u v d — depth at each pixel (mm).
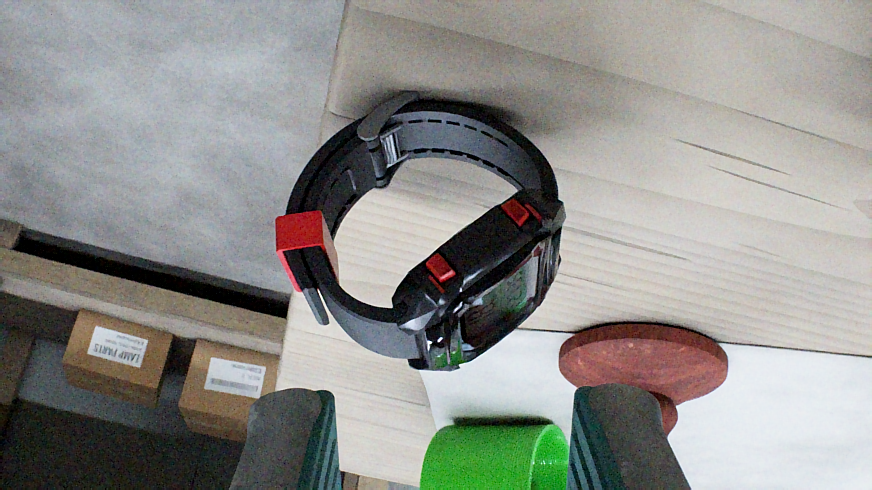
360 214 293
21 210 2320
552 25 198
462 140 235
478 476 435
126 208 2203
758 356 344
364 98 235
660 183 249
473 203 275
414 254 313
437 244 304
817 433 422
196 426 2569
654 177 246
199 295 2660
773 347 337
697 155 234
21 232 2417
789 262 277
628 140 233
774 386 371
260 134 1798
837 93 201
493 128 222
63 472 2640
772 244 268
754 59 196
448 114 226
